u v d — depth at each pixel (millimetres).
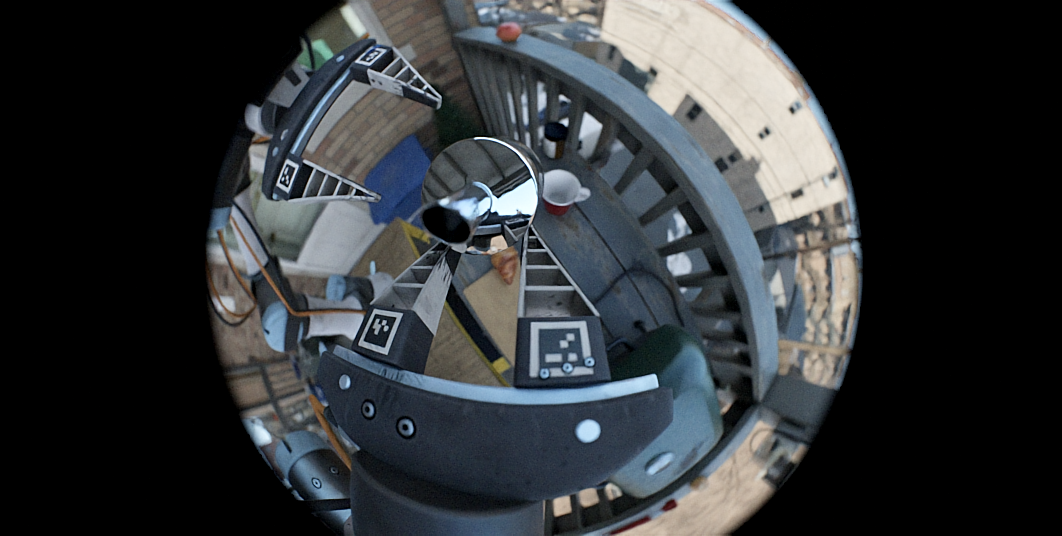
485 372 454
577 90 320
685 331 252
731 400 334
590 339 55
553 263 86
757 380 204
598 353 52
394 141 846
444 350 463
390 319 58
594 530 163
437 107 86
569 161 506
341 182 63
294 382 1258
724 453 166
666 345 250
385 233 507
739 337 314
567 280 76
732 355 366
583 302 68
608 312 460
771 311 212
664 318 450
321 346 1100
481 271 482
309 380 1147
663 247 500
